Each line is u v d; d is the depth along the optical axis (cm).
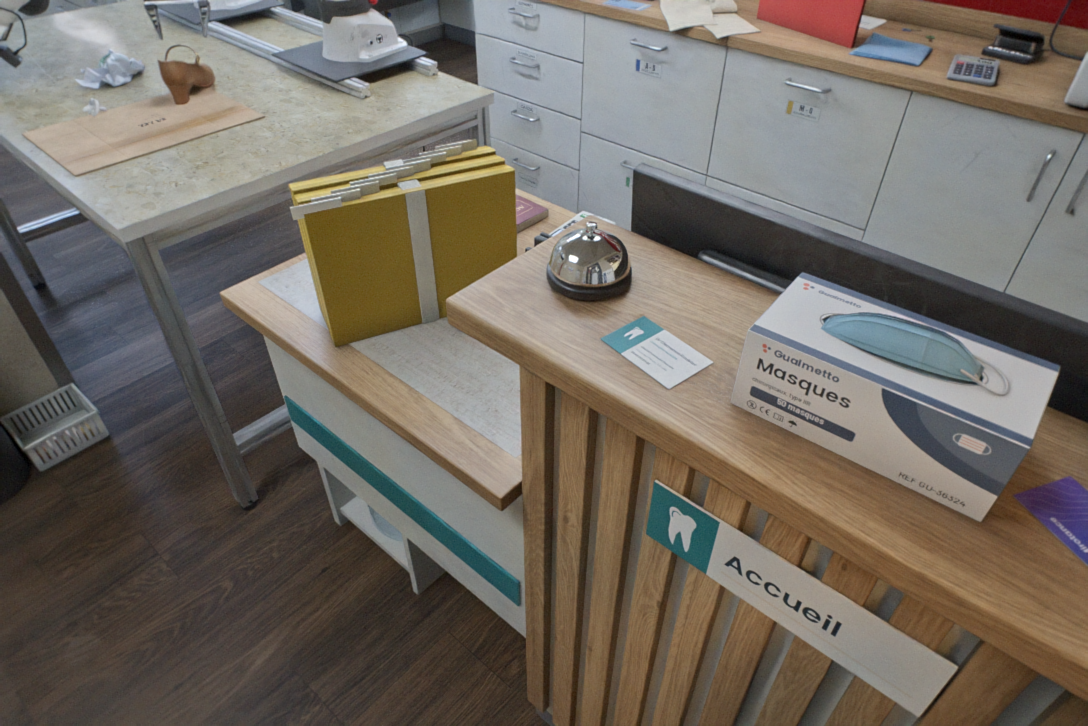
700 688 92.8
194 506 183.6
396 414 104.6
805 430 54.2
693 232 75.8
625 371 60.5
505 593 119.5
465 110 174.5
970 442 46.2
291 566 170.3
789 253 69.2
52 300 251.5
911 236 187.1
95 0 321.0
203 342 234.2
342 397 126.6
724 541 70.6
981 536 48.0
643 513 81.7
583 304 67.8
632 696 103.2
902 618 60.3
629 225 250.6
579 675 117.2
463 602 163.4
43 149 150.8
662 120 220.4
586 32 223.0
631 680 100.8
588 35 223.0
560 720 128.3
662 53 209.0
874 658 64.4
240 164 146.9
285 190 150.1
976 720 60.4
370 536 170.3
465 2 453.2
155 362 226.5
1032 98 157.9
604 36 219.3
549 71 240.5
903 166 179.8
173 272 265.3
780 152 199.8
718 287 70.1
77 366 224.8
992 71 166.0
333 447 141.6
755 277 70.9
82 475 191.2
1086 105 151.4
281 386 146.4
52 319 243.2
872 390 48.8
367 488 142.0
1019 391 47.8
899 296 63.9
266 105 171.1
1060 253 166.1
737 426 55.7
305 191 106.5
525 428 86.1
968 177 171.1
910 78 168.0
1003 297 58.6
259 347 232.4
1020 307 57.6
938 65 174.2
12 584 166.3
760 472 52.2
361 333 116.7
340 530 178.2
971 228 176.3
